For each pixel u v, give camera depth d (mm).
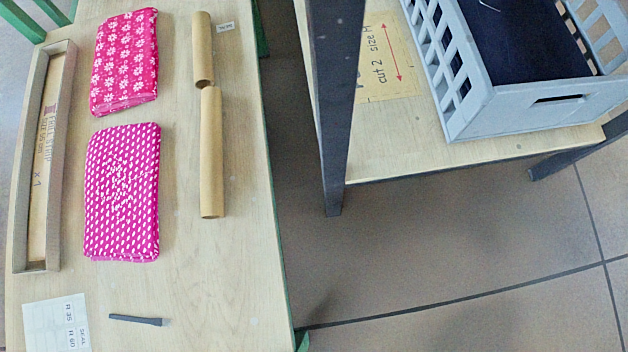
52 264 517
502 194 799
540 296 726
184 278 524
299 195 822
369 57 596
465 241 773
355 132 558
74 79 646
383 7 629
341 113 299
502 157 545
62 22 772
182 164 578
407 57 593
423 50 574
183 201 559
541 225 772
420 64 589
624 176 794
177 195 563
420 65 589
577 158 635
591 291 720
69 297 520
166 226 549
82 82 642
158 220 552
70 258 540
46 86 631
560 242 758
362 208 806
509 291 735
